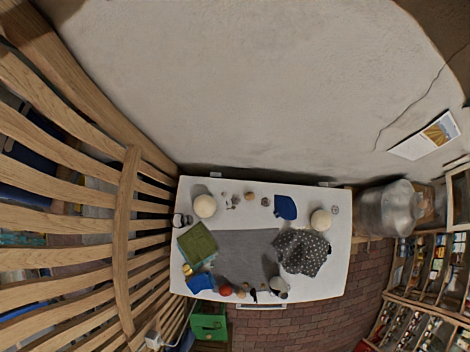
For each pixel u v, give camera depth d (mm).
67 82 147
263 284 638
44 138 139
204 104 381
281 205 726
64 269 1270
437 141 234
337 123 390
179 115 420
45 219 152
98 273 315
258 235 705
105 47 156
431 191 706
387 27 71
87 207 716
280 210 722
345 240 698
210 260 675
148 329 457
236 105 382
